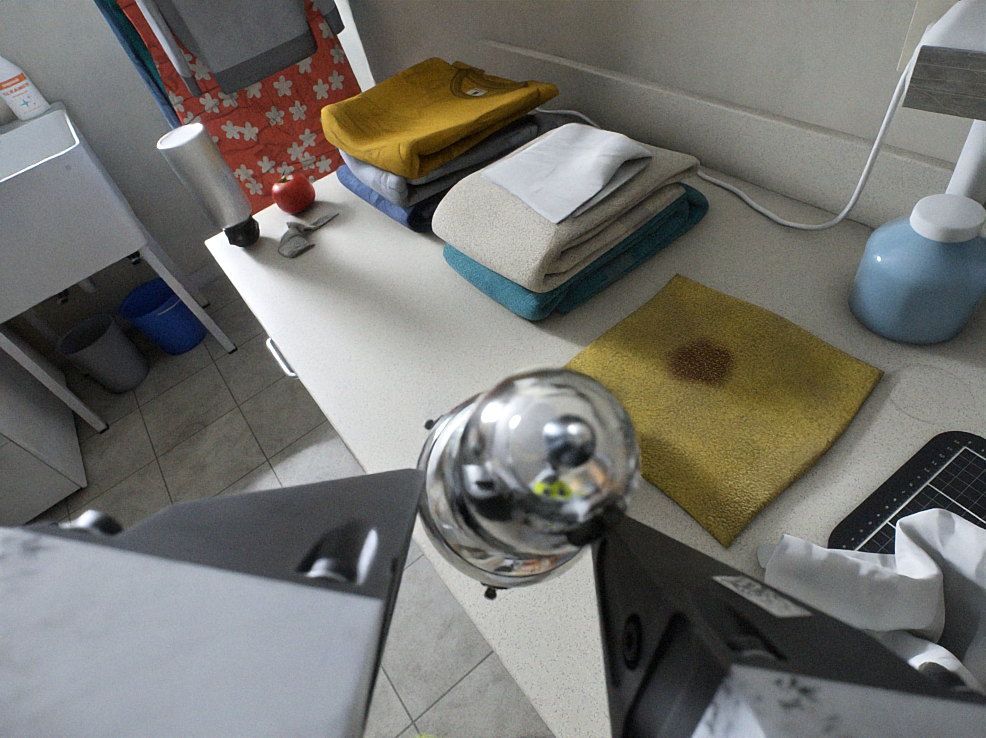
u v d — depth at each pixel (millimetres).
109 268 2224
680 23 689
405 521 87
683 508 454
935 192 549
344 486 99
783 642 71
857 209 625
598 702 378
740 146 702
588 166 606
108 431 1988
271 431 1830
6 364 1822
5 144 1741
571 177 611
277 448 1777
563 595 429
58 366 2288
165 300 2227
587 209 584
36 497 1718
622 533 106
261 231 895
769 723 53
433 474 129
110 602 50
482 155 773
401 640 1308
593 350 581
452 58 1154
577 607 422
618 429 69
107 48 1869
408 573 1414
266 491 87
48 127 1784
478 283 672
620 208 583
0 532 54
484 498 71
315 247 830
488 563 125
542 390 70
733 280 614
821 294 576
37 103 1764
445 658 1263
